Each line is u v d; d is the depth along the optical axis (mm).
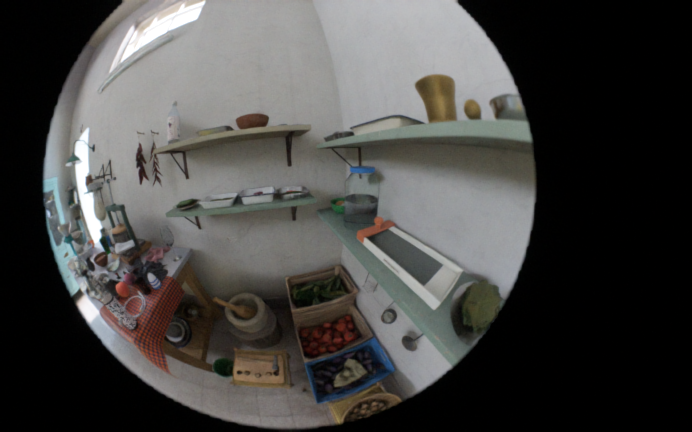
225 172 712
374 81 423
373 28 265
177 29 383
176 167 650
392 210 467
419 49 157
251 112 676
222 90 619
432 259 209
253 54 596
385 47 278
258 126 568
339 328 538
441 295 101
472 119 59
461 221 164
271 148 730
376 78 405
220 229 763
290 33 589
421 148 303
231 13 455
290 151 681
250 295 720
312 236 872
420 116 276
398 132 210
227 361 327
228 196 702
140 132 542
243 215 771
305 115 725
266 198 608
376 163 547
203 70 562
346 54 520
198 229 739
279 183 772
